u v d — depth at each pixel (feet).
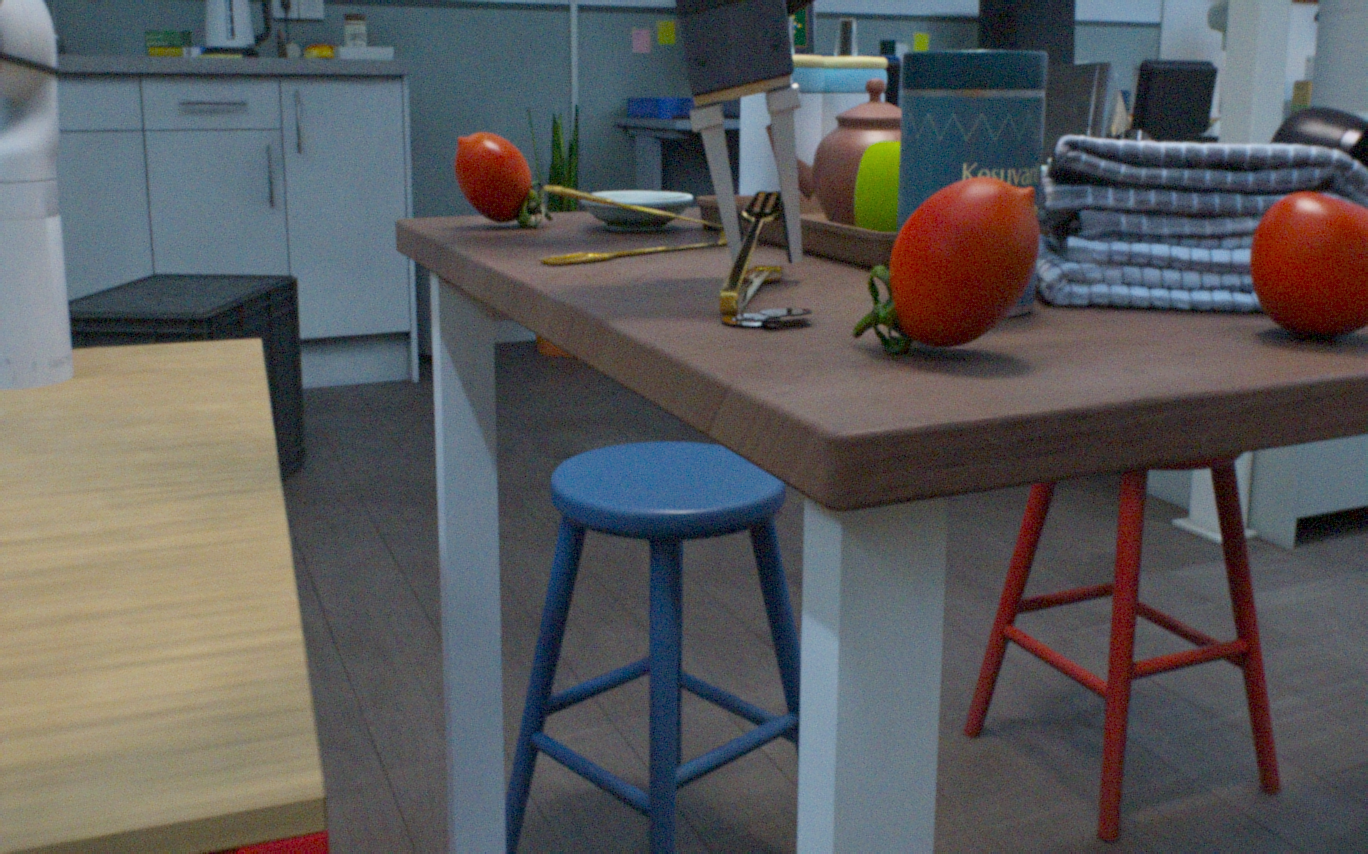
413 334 14.241
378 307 14.034
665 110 16.790
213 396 4.071
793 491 10.530
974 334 1.827
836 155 3.271
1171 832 5.721
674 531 4.675
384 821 5.783
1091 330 2.088
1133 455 1.642
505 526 9.665
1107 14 19.689
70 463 3.345
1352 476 9.384
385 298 14.049
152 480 3.204
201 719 1.998
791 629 5.190
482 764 3.989
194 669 2.169
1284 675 7.259
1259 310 2.249
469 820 4.003
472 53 15.858
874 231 2.739
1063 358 1.871
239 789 1.800
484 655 3.930
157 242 13.018
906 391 1.663
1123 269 2.286
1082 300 2.304
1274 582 8.627
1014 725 6.677
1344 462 9.323
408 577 8.655
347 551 9.134
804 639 1.731
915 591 1.681
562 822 5.781
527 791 5.362
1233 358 1.875
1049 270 2.318
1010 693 7.030
